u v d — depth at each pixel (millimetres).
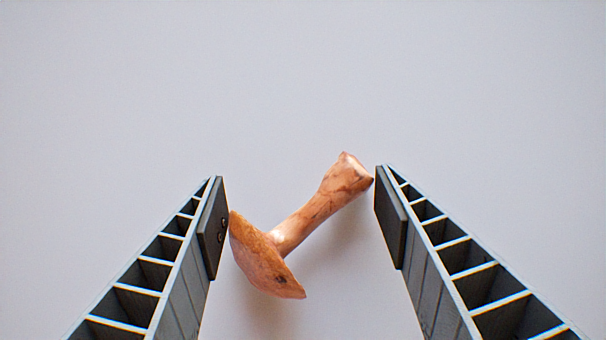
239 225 108
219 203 113
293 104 137
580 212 130
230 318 135
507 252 131
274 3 138
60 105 141
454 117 134
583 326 128
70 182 140
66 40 142
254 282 115
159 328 63
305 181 135
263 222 136
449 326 65
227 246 136
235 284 135
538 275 130
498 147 133
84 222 139
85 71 141
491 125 133
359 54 136
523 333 65
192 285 86
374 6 137
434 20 135
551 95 132
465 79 134
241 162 137
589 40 132
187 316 80
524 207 131
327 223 135
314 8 138
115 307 74
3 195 141
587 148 131
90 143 140
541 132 132
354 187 117
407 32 136
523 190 131
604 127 130
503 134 133
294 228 117
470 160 133
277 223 135
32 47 143
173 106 139
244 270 118
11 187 141
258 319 134
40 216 140
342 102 136
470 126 133
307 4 138
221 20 139
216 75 138
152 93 139
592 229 129
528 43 133
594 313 128
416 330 132
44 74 142
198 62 139
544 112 132
